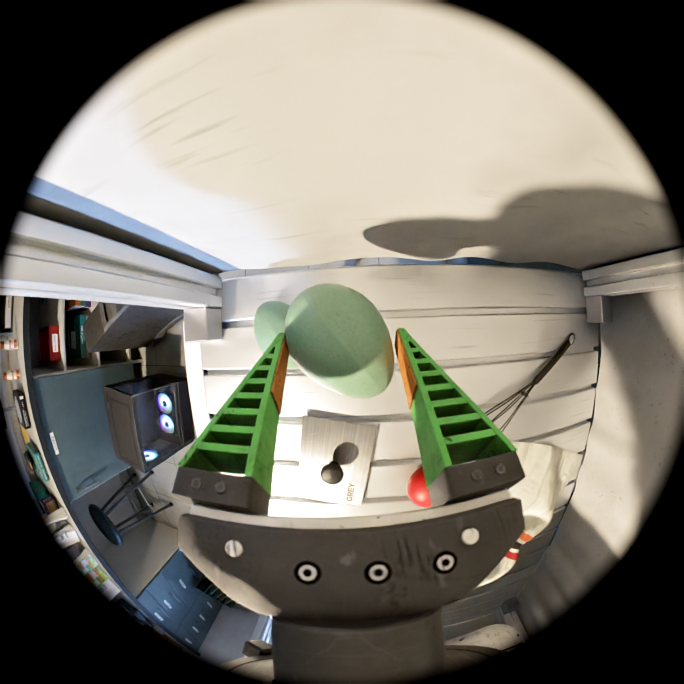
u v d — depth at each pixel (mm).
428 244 222
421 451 105
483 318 275
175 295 200
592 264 225
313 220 166
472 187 114
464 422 94
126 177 69
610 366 238
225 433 92
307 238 199
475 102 54
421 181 119
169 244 172
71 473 535
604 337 252
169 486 1278
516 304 271
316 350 128
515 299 271
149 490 1299
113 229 114
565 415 271
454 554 50
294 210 146
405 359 131
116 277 125
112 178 64
